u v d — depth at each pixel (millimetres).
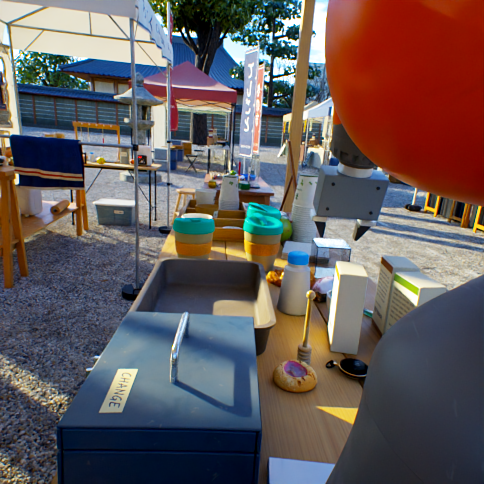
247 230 903
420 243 4873
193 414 337
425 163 167
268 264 924
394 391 209
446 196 192
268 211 1093
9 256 2804
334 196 686
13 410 1702
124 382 372
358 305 588
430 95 144
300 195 1172
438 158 161
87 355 2111
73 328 2357
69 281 3020
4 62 3932
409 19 138
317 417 471
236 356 424
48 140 2515
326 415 476
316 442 435
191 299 752
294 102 1669
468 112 140
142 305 618
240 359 419
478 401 177
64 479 331
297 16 35799
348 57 164
